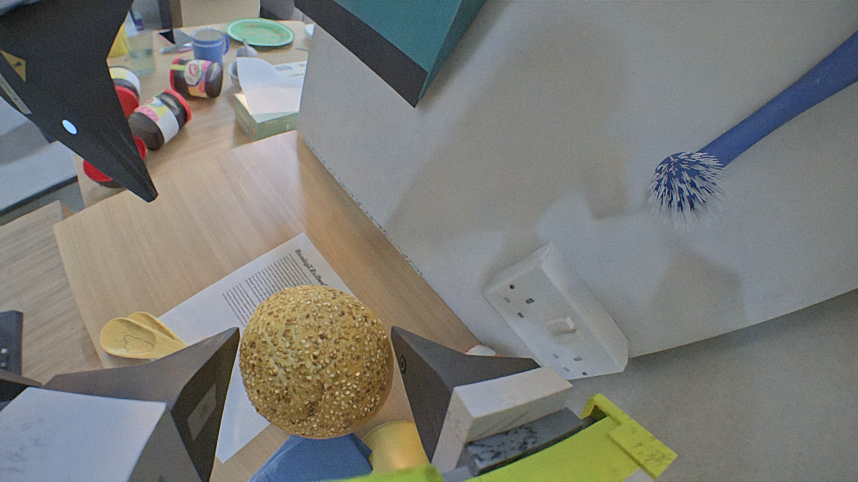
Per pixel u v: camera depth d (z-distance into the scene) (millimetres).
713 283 154
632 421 64
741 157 112
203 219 294
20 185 518
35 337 197
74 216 210
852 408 59
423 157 292
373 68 246
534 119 197
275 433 227
